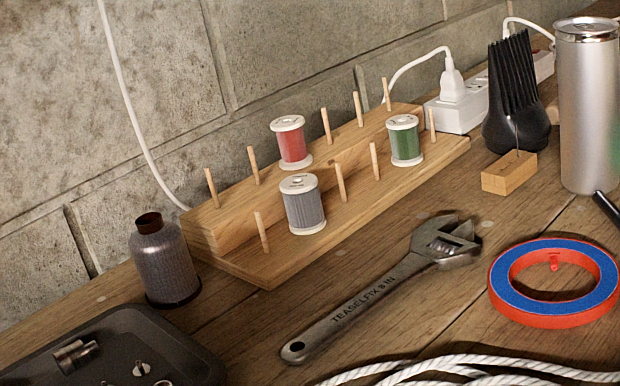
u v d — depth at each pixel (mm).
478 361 376
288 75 719
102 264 601
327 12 739
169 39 602
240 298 502
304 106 746
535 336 392
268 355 432
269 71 699
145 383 418
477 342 401
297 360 412
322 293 488
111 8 551
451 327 421
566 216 514
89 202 579
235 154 690
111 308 491
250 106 698
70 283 580
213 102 657
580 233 487
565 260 457
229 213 543
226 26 646
